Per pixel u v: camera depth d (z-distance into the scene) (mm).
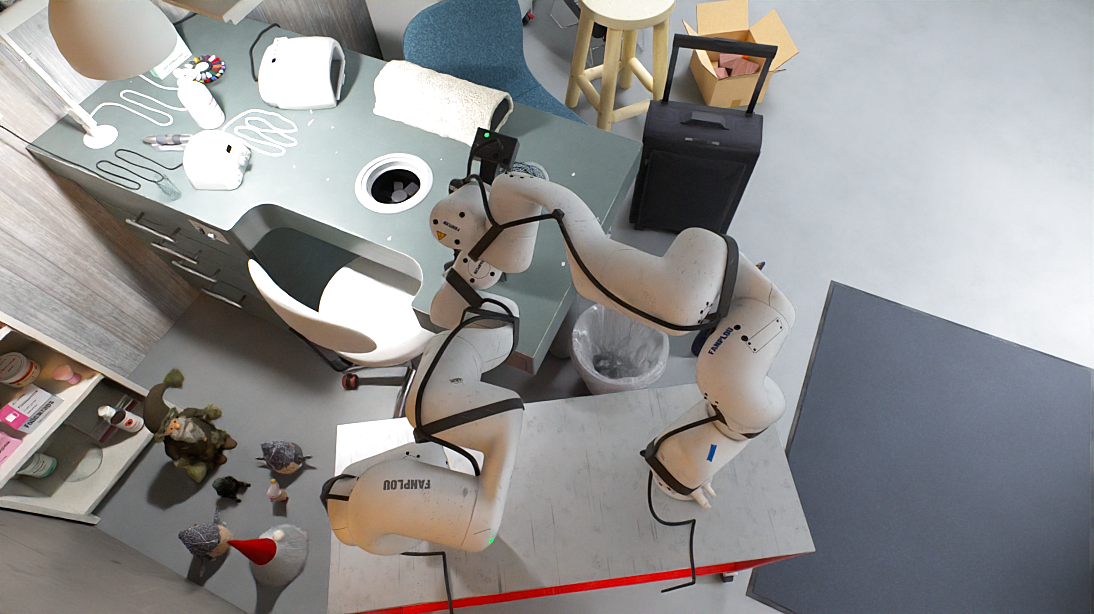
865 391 2024
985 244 2319
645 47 2904
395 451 955
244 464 1932
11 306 1652
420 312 1299
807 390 2029
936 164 2520
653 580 1569
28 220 1609
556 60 2865
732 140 1912
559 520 1188
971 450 1924
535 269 1340
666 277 692
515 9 1786
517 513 1196
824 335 2129
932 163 2523
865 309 2179
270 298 1254
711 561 1148
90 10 961
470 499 667
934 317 2164
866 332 2133
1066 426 1960
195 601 1573
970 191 2447
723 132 1919
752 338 714
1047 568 1756
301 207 1434
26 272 1654
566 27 2979
